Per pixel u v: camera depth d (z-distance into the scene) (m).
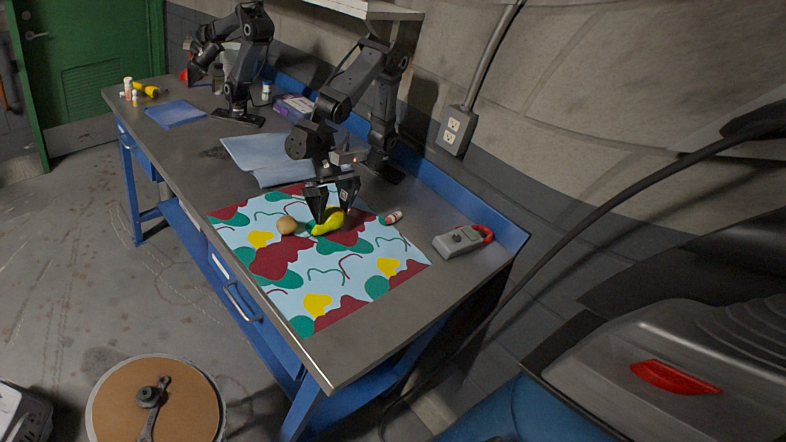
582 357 0.508
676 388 0.471
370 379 1.346
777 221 0.454
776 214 0.457
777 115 0.491
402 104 1.078
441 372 1.231
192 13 2.083
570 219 0.733
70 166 2.800
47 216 2.376
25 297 1.897
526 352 0.905
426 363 1.297
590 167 0.682
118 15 2.402
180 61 2.468
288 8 1.371
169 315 1.835
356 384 1.335
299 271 0.835
